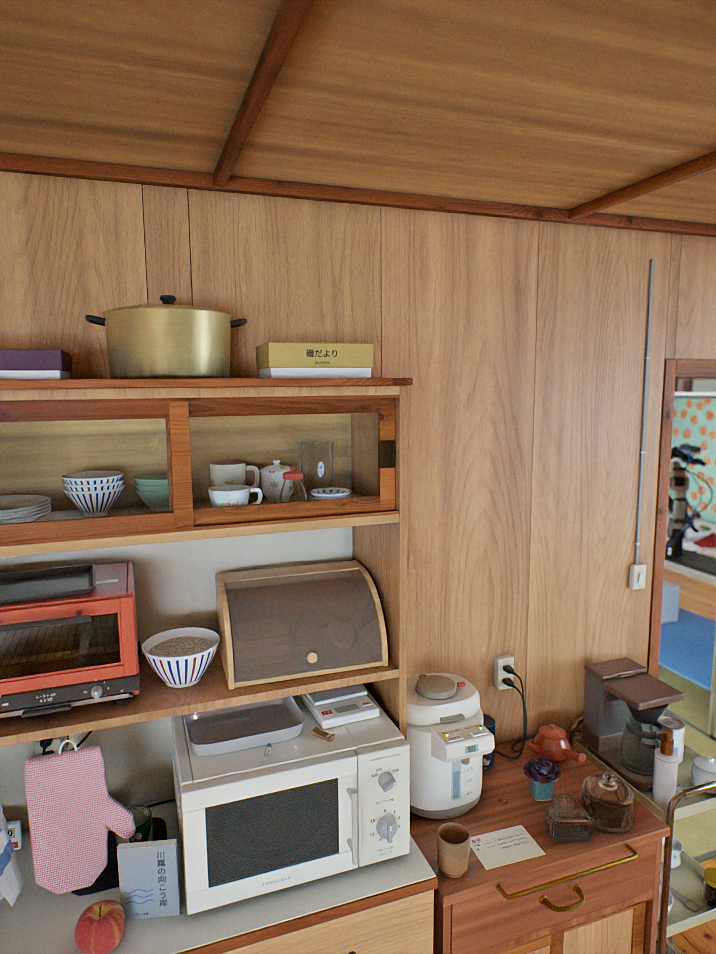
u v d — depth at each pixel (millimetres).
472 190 1524
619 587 1954
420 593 1720
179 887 1199
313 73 943
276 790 1205
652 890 1530
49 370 1115
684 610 4509
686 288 1896
